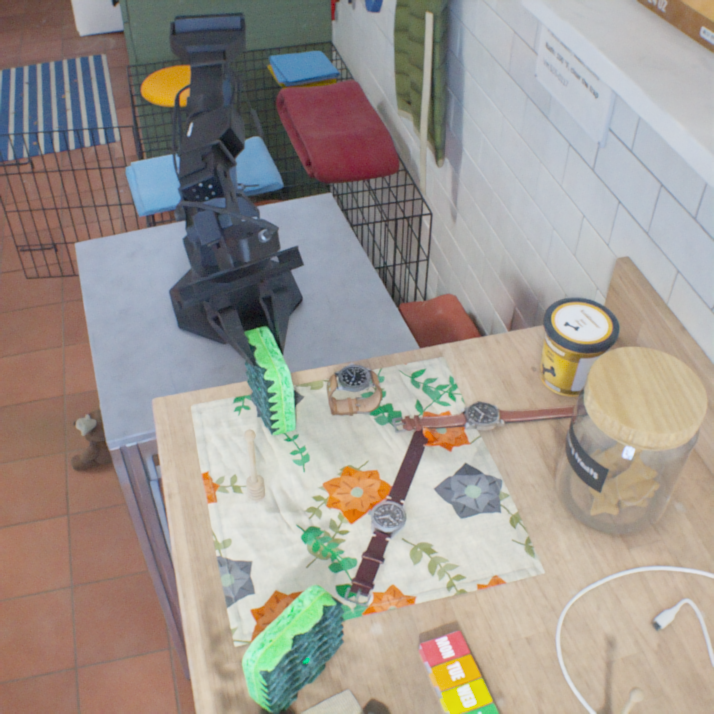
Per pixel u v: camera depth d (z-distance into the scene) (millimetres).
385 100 2110
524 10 1263
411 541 899
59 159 3171
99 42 3944
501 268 1563
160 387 1221
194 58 1063
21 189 3024
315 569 874
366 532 907
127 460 1194
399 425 1011
